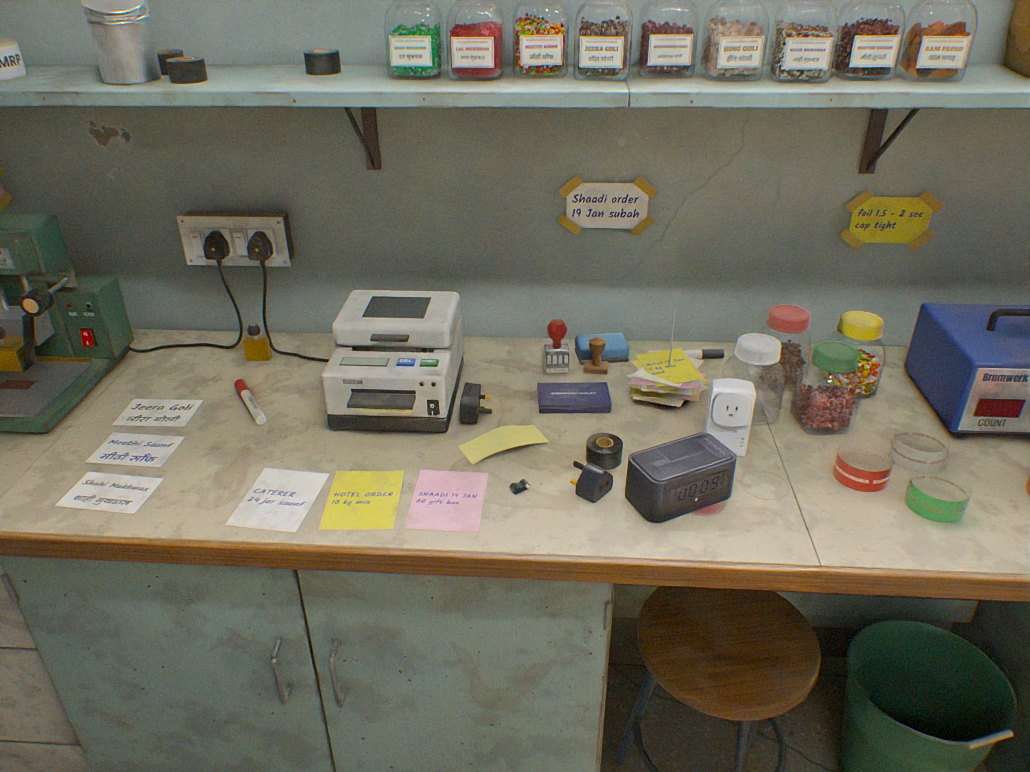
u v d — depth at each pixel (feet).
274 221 4.654
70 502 3.708
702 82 3.755
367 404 3.952
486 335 5.103
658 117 4.349
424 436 4.137
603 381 4.590
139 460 3.985
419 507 3.645
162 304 5.164
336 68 4.071
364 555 3.402
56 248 4.497
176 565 3.608
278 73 4.111
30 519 3.612
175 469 3.921
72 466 3.953
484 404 4.395
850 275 4.721
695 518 3.557
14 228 4.304
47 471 3.920
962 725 5.270
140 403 4.447
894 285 4.732
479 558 3.366
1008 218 4.483
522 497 3.700
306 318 5.138
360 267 4.929
